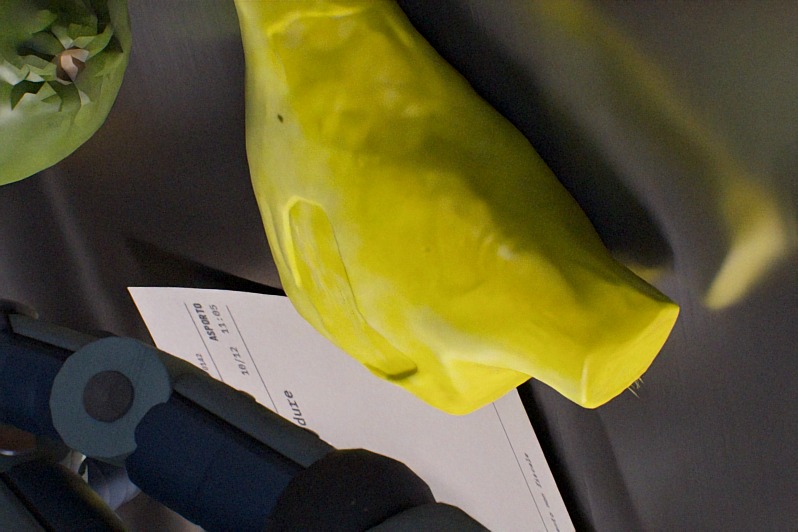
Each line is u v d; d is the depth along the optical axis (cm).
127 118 44.1
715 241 34.1
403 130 34.2
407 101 34.2
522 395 40.3
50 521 23.9
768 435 36.0
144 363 23.7
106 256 48.3
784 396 35.2
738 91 31.7
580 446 40.0
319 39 34.3
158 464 23.3
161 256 46.6
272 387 46.1
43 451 25.4
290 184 35.0
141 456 23.4
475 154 34.3
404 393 42.9
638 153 34.1
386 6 34.4
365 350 36.8
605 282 34.0
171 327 46.8
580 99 34.2
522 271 33.9
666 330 35.0
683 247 34.7
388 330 35.4
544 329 34.0
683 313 35.7
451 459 43.1
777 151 31.9
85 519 24.0
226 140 42.0
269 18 34.3
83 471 28.7
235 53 40.0
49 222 49.2
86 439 23.7
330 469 22.6
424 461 44.0
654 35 32.2
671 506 39.2
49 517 24.0
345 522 22.3
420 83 34.2
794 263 33.1
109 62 38.4
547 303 33.9
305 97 34.4
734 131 32.3
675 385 37.0
